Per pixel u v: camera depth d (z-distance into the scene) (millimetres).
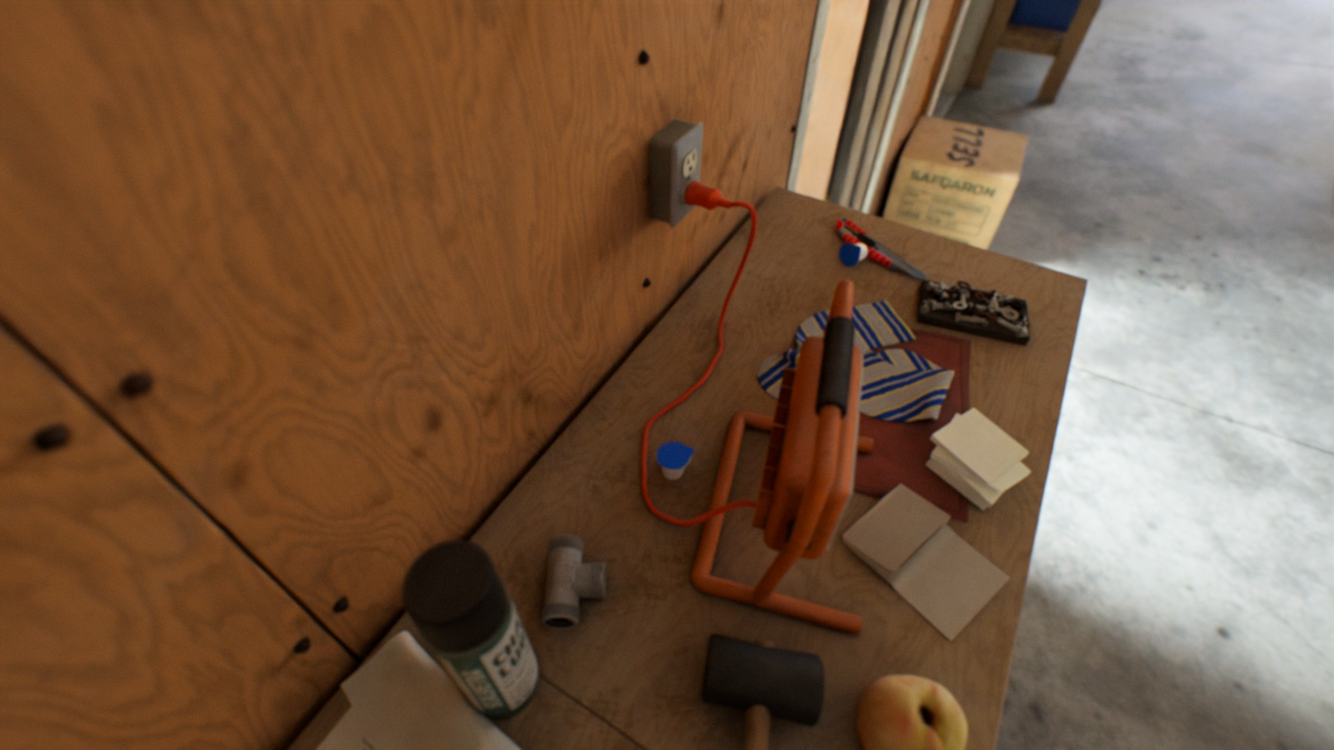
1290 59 3769
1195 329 2212
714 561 666
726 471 722
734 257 1025
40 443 310
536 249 610
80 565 351
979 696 575
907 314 930
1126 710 1389
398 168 433
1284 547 1654
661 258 874
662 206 772
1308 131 3173
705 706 570
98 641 377
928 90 2680
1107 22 4247
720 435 779
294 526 474
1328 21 4157
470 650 441
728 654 547
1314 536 1676
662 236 849
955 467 704
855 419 563
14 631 337
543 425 760
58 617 352
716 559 667
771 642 570
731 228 1080
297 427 442
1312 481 1790
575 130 591
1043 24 3368
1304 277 2402
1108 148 3091
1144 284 2382
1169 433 1903
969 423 735
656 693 577
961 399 814
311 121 367
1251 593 1570
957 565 656
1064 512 1720
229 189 342
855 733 555
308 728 559
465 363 581
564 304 695
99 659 383
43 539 330
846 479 513
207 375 371
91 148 285
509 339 628
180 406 364
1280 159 2995
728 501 715
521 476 761
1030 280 982
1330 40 3945
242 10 315
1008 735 1354
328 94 369
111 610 377
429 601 416
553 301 673
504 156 520
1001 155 2313
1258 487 1776
